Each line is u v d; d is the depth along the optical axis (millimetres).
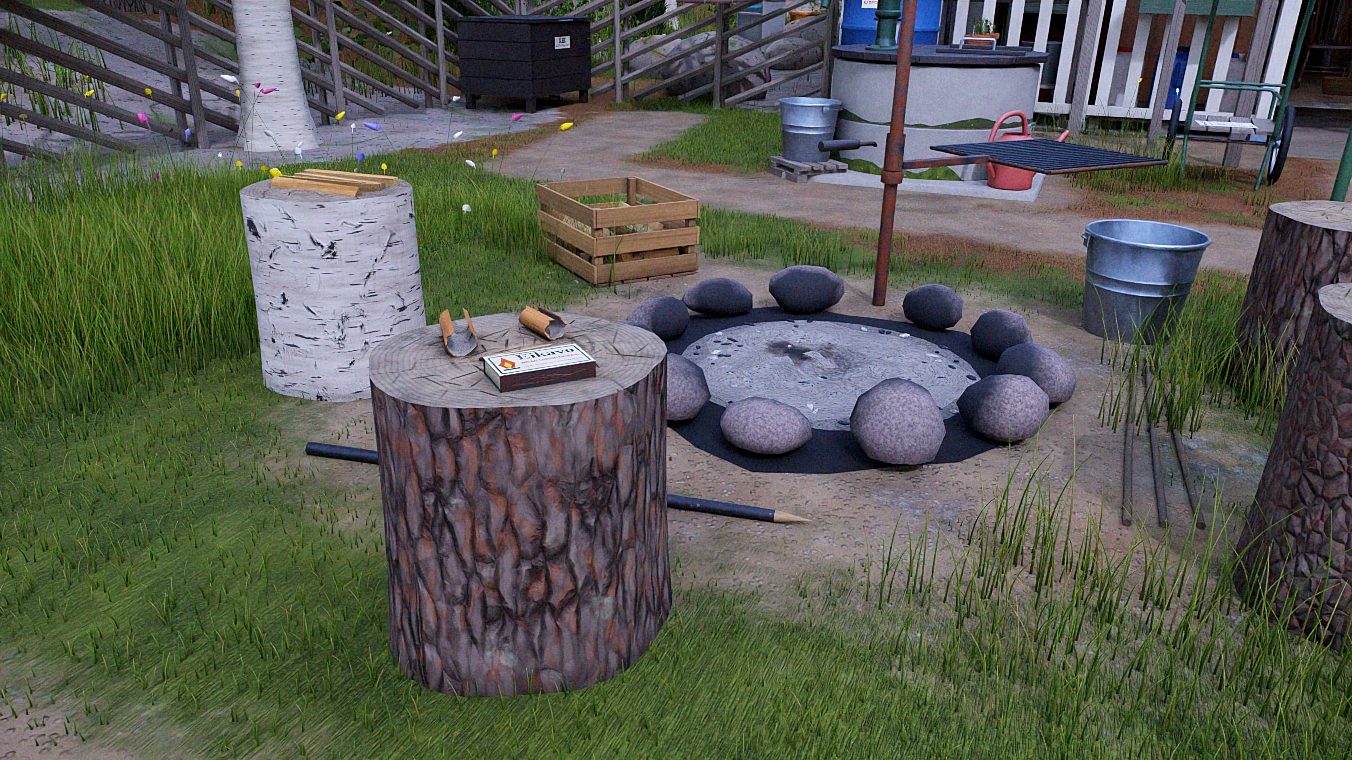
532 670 1126
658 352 1171
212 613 1280
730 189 4072
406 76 6175
